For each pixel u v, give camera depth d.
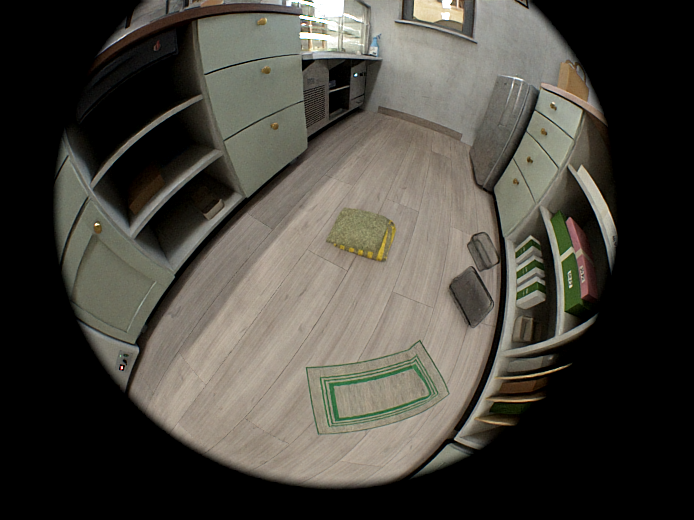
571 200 0.234
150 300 0.337
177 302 0.470
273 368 0.382
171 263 0.488
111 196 0.240
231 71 0.399
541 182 0.372
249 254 0.669
